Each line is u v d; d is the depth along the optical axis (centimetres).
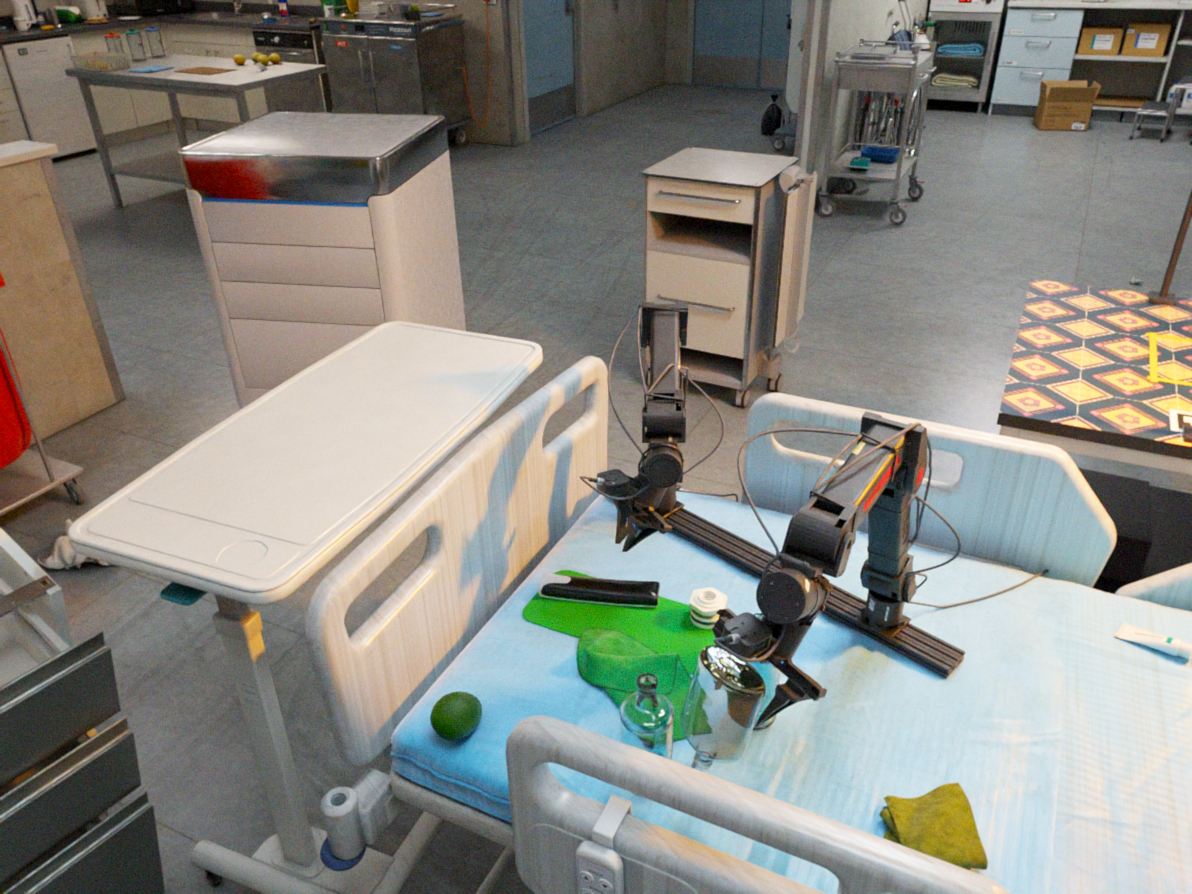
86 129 746.0
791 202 324.3
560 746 112.9
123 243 556.4
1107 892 119.7
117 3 801.9
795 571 111.6
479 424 174.5
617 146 753.7
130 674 244.9
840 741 140.9
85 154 754.7
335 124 354.7
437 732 138.6
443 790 142.8
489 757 139.6
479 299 470.3
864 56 529.4
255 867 182.3
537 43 769.8
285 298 339.5
